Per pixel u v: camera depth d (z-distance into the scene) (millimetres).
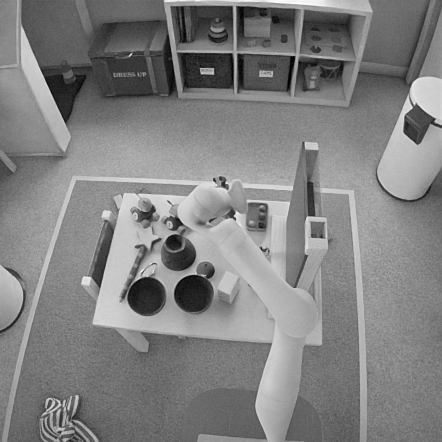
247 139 2205
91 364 1602
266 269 806
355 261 1790
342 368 1547
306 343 1127
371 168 2068
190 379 1559
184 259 1235
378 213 1922
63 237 1928
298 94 2313
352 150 2137
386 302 1685
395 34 2197
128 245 1319
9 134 2054
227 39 2124
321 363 1564
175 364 1593
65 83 2524
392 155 1814
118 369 1589
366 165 2080
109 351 1629
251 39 2059
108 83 2339
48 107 1927
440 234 1843
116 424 1472
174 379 1561
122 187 2068
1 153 2060
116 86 2358
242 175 2077
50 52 2522
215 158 2144
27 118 1934
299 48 1997
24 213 2022
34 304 1750
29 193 2090
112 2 2224
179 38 2097
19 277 1821
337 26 2155
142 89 2366
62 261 1859
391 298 1693
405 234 1854
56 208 2027
